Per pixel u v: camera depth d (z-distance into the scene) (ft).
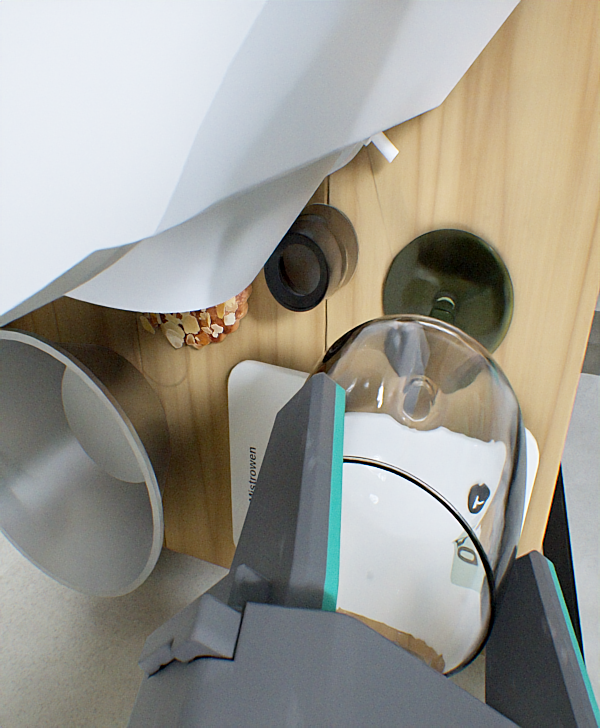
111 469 1.530
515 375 1.015
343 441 0.391
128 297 0.523
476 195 0.925
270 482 0.391
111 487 1.519
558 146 0.853
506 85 0.849
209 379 1.301
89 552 1.422
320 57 0.195
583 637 4.432
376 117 0.402
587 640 4.428
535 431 1.041
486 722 0.269
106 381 1.151
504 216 0.921
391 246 1.014
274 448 0.421
